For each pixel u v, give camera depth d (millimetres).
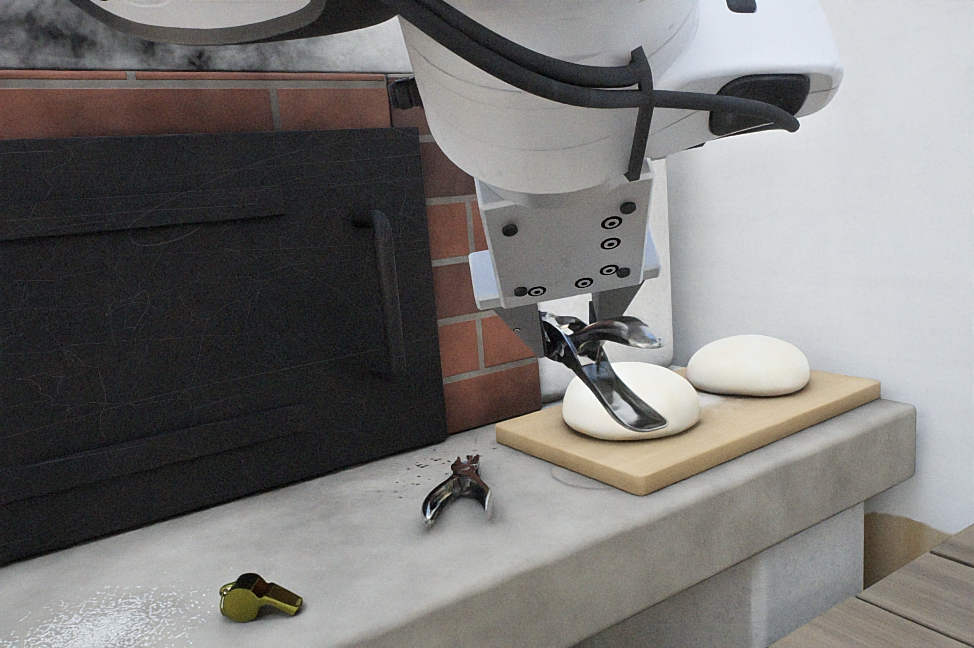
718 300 979
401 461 719
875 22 753
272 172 637
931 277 748
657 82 211
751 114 215
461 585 484
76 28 569
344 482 677
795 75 223
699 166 970
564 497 604
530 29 185
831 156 816
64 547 591
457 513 591
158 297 599
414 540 551
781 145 865
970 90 692
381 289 652
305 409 670
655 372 690
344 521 594
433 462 708
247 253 633
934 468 777
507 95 202
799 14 230
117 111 581
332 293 678
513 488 631
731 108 209
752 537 634
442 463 700
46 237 553
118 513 601
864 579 868
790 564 737
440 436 757
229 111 626
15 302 547
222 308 627
